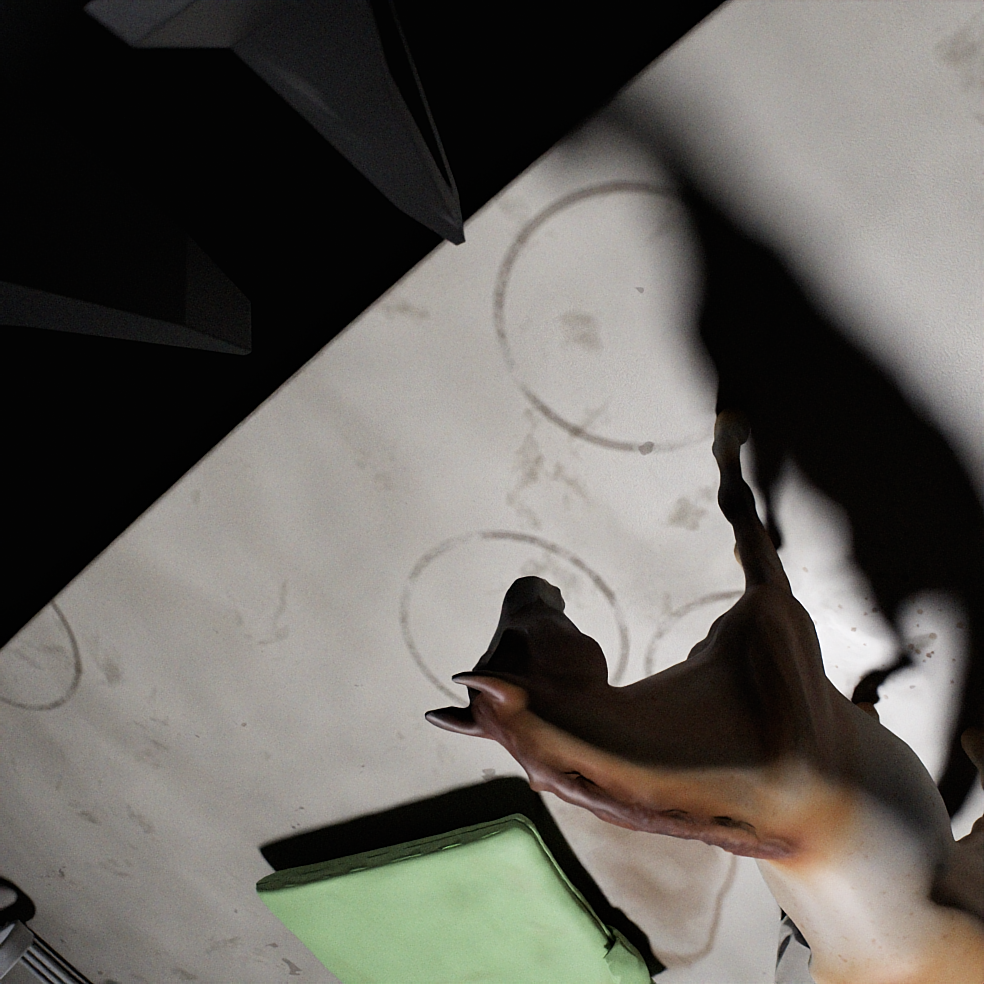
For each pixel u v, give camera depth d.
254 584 0.424
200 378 1.288
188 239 0.174
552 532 0.376
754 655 0.254
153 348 1.288
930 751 0.374
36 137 0.156
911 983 0.256
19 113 0.155
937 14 0.271
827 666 0.370
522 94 1.038
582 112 1.030
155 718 0.476
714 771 0.235
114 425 1.357
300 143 1.122
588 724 0.224
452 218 0.154
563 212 0.326
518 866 0.424
